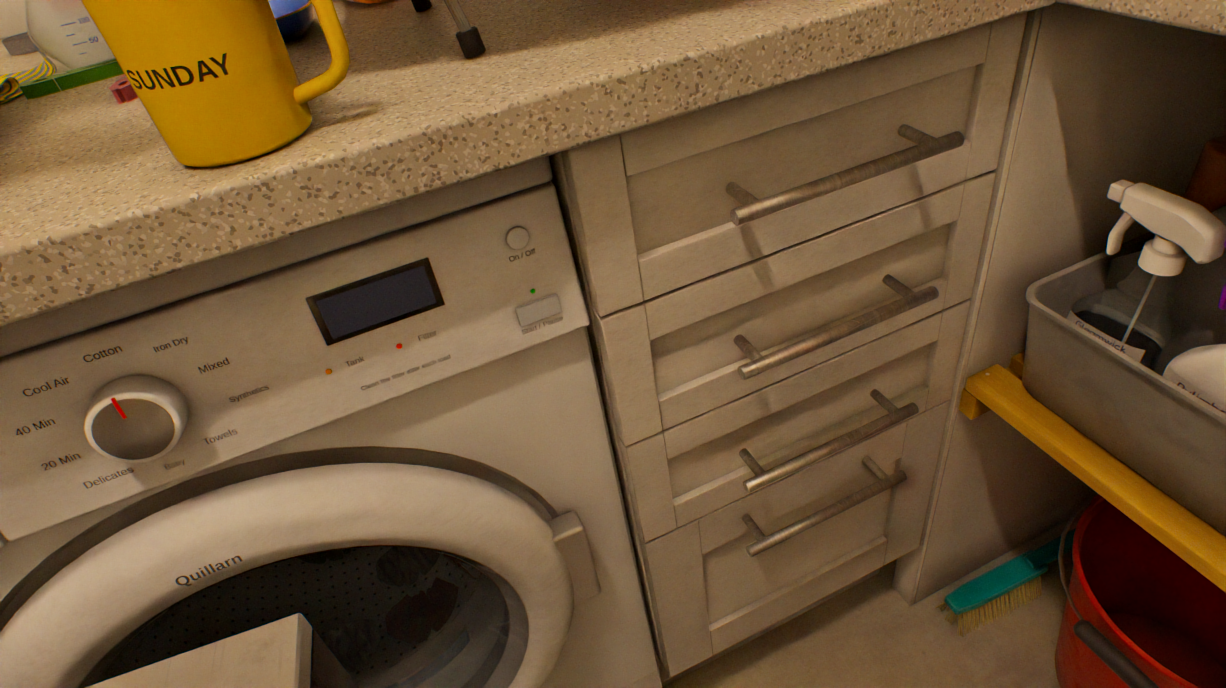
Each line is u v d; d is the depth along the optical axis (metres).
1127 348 0.640
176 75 0.338
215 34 0.337
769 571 0.843
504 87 0.410
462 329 0.493
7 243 0.331
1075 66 0.585
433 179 0.394
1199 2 0.431
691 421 0.629
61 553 0.475
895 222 0.601
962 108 0.574
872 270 0.633
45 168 0.409
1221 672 0.921
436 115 0.389
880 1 0.452
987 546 1.051
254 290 0.432
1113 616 0.995
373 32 0.559
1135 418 0.614
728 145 0.501
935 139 0.516
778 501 0.755
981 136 0.589
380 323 0.469
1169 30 0.609
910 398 0.755
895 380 0.740
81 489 0.438
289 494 0.482
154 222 0.348
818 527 0.836
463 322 0.492
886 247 0.613
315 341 0.458
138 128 0.445
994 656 0.979
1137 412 0.610
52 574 0.481
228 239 0.366
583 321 0.527
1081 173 0.665
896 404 0.750
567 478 0.626
